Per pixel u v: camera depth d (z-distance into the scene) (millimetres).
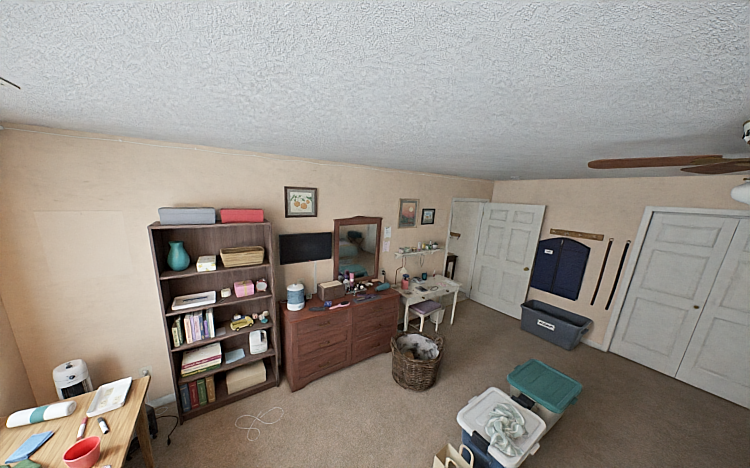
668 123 920
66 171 1521
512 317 3930
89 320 1732
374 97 791
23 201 1455
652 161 965
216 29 483
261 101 870
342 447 1815
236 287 2009
